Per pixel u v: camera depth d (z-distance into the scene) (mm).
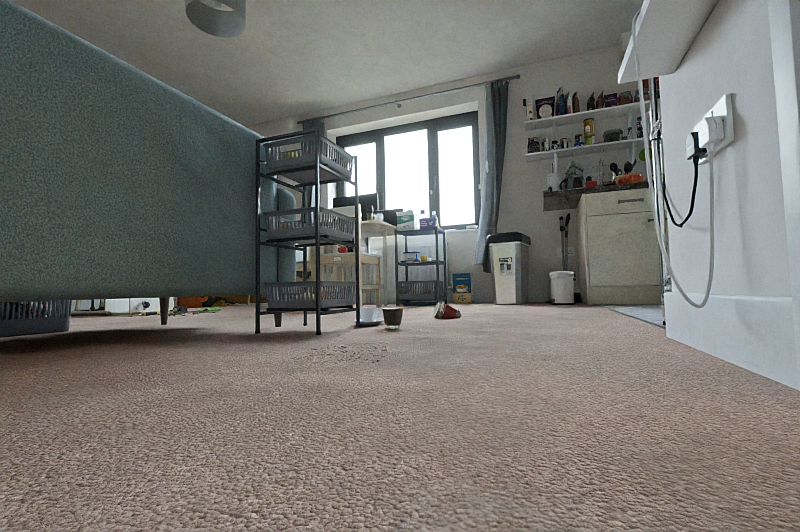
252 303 4491
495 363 730
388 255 4029
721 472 292
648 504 252
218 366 759
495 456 328
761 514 238
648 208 2766
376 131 4482
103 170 924
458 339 1085
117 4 2825
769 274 589
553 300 2955
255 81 3894
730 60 678
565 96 3473
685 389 523
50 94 832
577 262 3463
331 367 725
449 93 3974
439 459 325
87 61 901
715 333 749
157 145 1056
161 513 253
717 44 723
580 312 2079
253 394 545
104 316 2697
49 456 348
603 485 277
